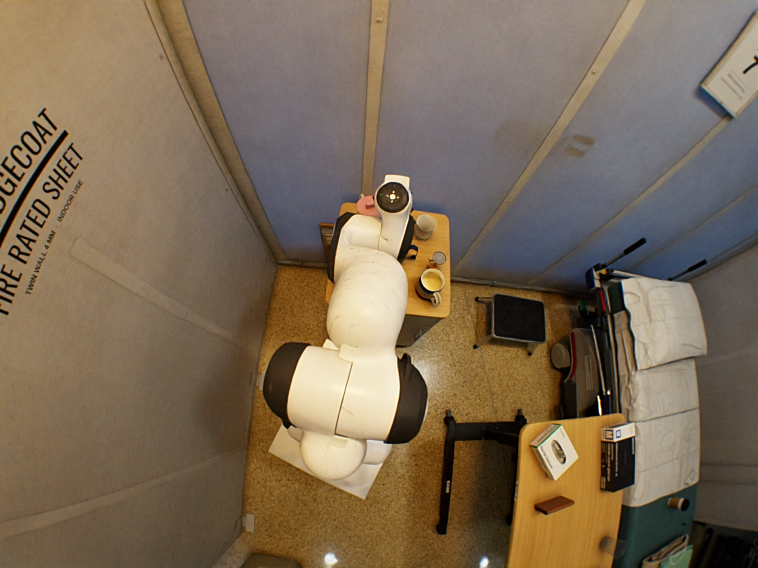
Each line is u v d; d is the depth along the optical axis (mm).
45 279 324
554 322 1801
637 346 970
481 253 1484
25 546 154
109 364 503
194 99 675
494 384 1631
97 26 266
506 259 1514
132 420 567
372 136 840
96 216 437
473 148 839
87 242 422
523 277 1705
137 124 491
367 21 491
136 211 563
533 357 1703
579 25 389
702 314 1221
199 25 464
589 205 978
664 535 636
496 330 1521
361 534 1272
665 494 718
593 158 755
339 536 1260
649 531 660
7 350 239
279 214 1302
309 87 678
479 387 1621
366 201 931
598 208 980
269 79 647
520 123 709
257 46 547
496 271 1669
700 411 1094
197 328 925
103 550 343
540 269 1574
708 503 762
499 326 1530
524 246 1362
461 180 991
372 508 1336
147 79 468
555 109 630
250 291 1420
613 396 1048
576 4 345
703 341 893
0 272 226
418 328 1205
